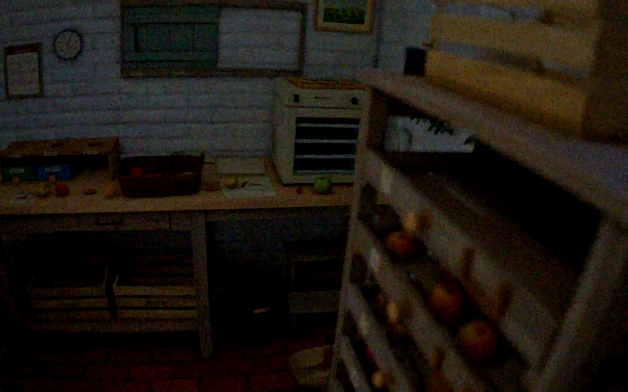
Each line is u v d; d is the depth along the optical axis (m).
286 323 2.388
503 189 0.916
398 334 0.918
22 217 1.592
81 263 2.129
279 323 2.388
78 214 1.643
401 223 1.017
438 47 0.785
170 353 2.078
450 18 0.708
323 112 1.811
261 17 1.996
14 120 1.885
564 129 0.489
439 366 0.628
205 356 2.063
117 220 1.694
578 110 0.460
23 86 1.828
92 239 2.234
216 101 2.108
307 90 1.760
